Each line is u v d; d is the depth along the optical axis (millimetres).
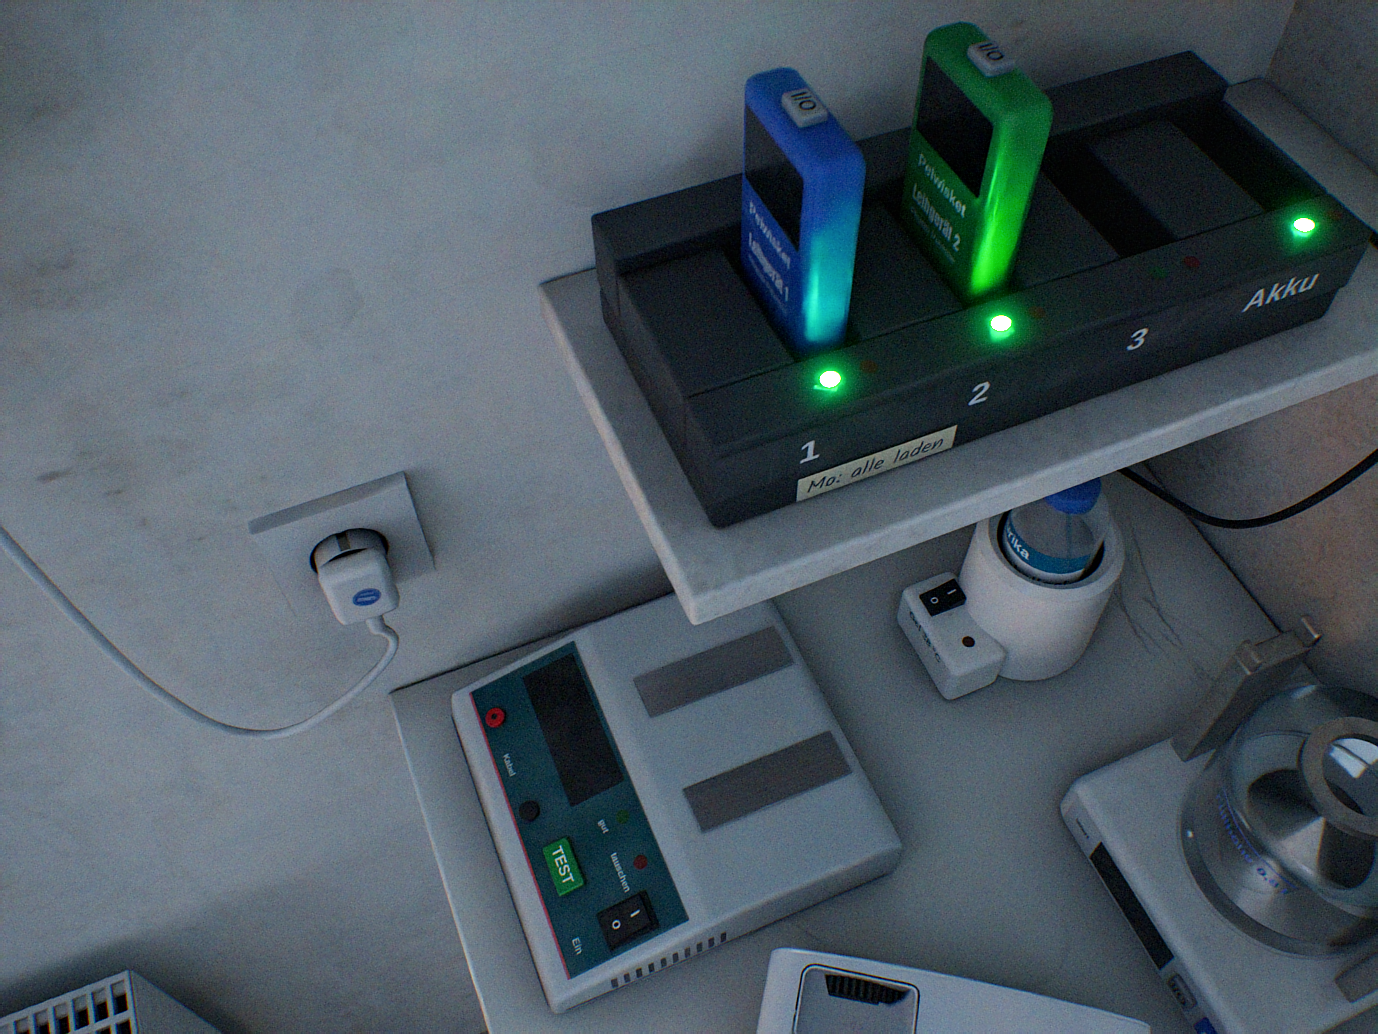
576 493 688
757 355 452
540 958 636
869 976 598
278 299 504
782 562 459
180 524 583
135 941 899
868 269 478
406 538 644
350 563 610
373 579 615
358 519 617
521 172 504
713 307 467
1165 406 501
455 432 610
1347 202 577
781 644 718
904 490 478
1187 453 818
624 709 696
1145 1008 643
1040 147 420
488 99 471
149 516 570
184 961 958
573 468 670
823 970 591
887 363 448
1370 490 670
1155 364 500
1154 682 759
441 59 450
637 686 703
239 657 682
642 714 694
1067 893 681
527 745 699
